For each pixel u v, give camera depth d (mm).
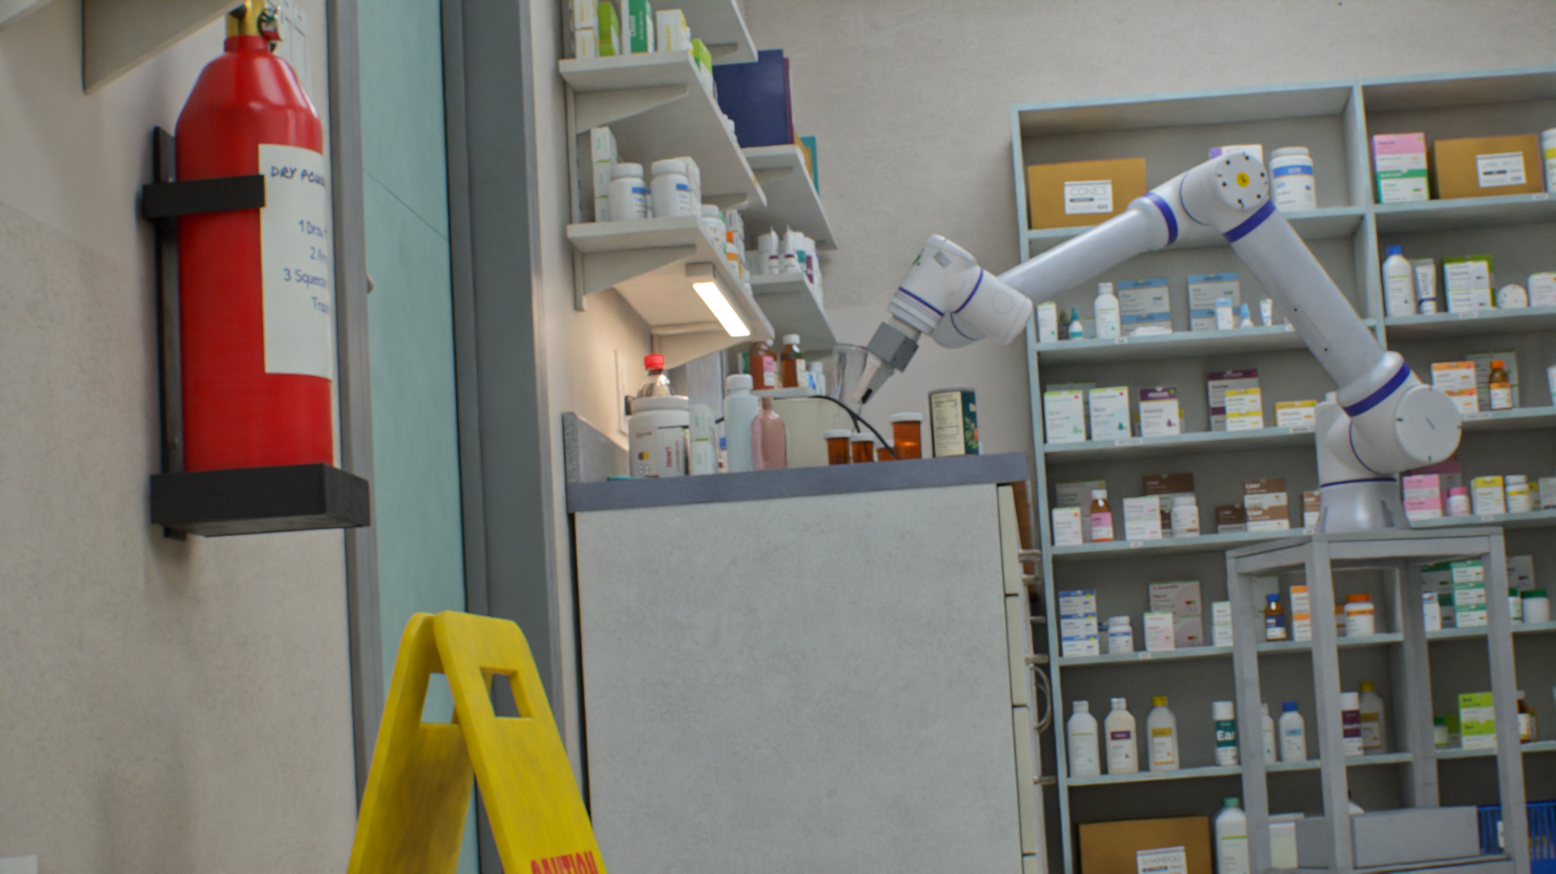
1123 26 6705
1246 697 5460
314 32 2504
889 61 6749
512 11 3535
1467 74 6295
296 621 2302
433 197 3417
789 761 3612
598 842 3622
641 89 3918
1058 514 6281
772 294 5680
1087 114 6464
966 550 3627
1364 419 5249
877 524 3642
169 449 1973
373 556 2542
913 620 3621
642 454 3953
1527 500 6220
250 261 1945
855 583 3635
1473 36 6619
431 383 3329
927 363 6642
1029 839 3572
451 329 3470
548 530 3471
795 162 5675
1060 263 5186
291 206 1964
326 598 2406
